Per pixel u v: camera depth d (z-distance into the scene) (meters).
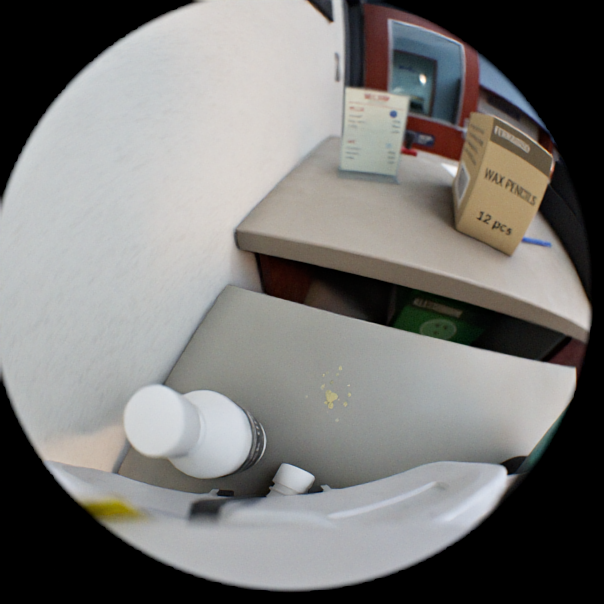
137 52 0.066
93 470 0.056
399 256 0.219
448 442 0.136
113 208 0.117
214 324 0.231
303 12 0.202
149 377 0.183
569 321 0.138
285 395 0.181
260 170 0.298
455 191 0.309
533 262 0.210
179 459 0.075
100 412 0.124
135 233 0.141
